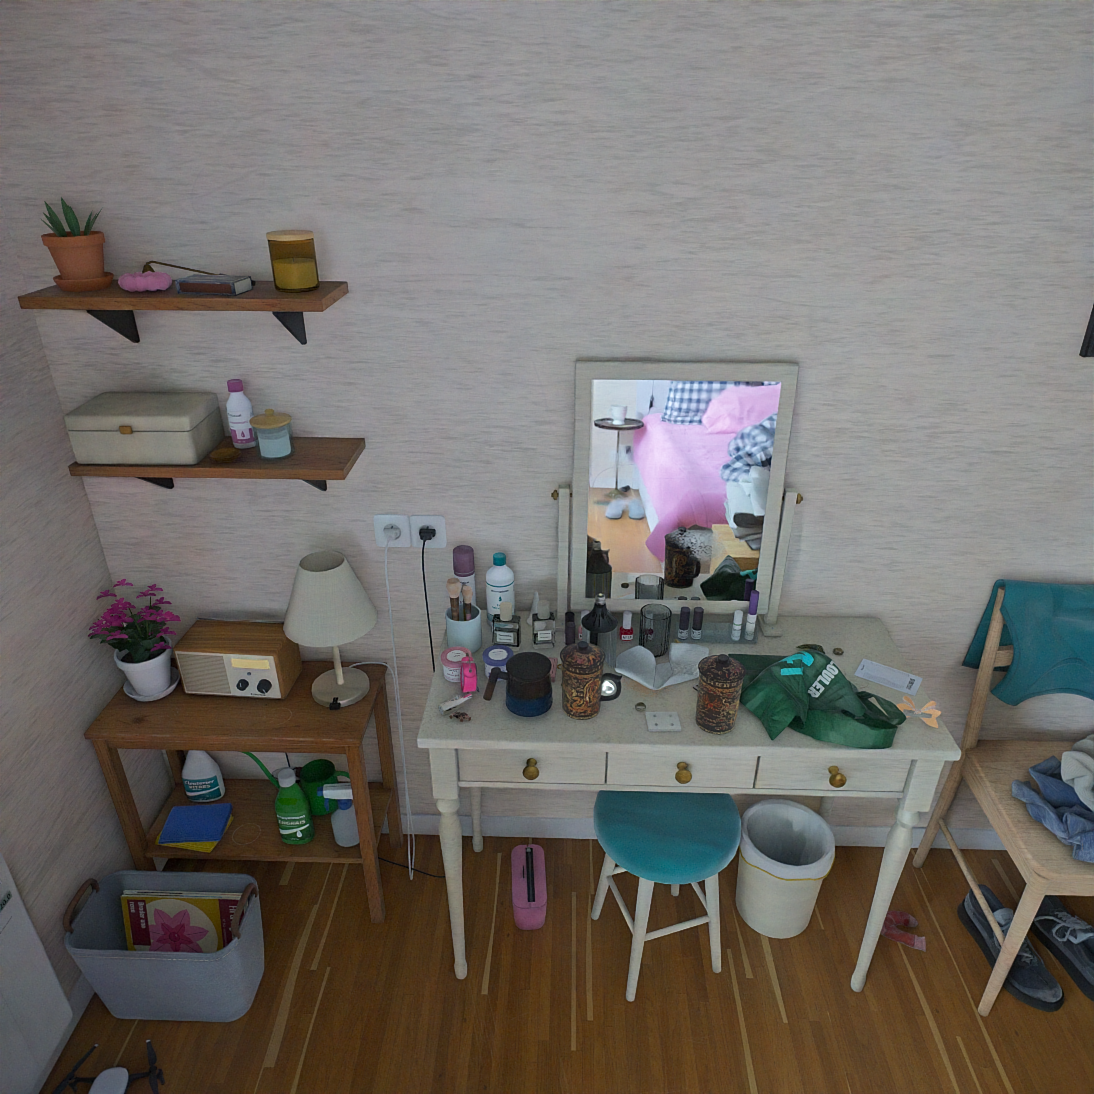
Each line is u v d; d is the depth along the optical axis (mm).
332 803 2008
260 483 1753
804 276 1515
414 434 1688
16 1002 1446
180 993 1703
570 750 1482
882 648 1740
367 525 1793
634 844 1642
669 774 1541
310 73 1384
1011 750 1876
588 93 1385
